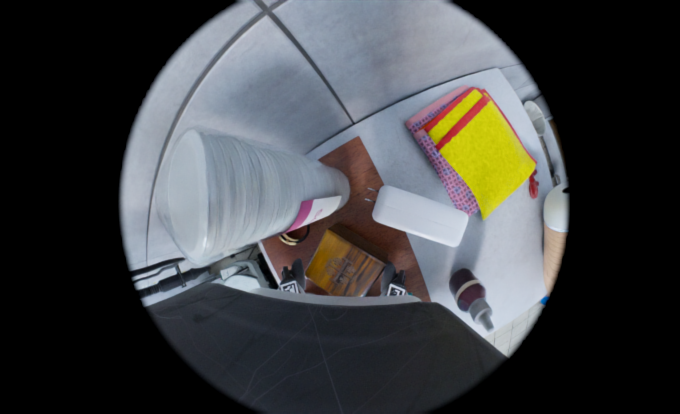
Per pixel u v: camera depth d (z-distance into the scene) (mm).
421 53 108
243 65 65
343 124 208
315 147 239
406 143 196
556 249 83
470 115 152
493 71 136
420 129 180
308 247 246
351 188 220
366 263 179
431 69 138
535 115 429
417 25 71
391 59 111
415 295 205
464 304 141
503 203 160
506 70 145
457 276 171
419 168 194
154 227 143
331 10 51
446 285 192
